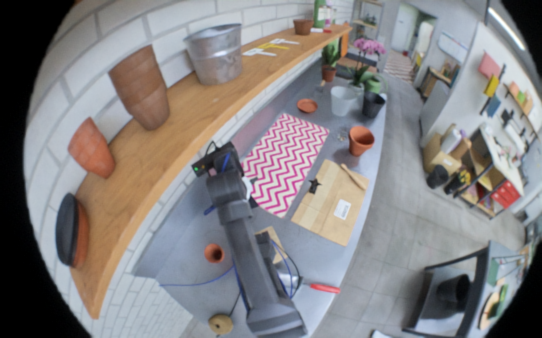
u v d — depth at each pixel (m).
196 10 0.279
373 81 1.096
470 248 1.061
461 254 1.060
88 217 0.126
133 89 0.161
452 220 1.363
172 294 0.404
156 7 0.181
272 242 0.478
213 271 0.495
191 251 0.531
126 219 0.145
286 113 1.004
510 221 0.971
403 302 0.924
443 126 1.641
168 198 0.477
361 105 1.093
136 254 0.357
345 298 1.047
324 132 0.911
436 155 1.573
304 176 0.747
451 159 1.447
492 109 0.746
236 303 0.427
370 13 2.523
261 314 0.174
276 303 0.185
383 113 1.057
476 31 0.519
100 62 0.136
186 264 0.495
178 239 0.544
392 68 3.954
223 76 0.312
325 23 0.755
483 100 0.975
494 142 1.016
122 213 0.148
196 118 0.256
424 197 1.593
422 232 1.343
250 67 0.370
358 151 0.765
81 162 0.111
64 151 0.106
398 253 1.248
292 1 0.596
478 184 1.417
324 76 1.232
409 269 1.127
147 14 0.174
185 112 0.267
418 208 1.517
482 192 1.285
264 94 0.806
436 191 1.630
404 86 3.276
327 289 0.451
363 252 1.294
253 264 0.213
